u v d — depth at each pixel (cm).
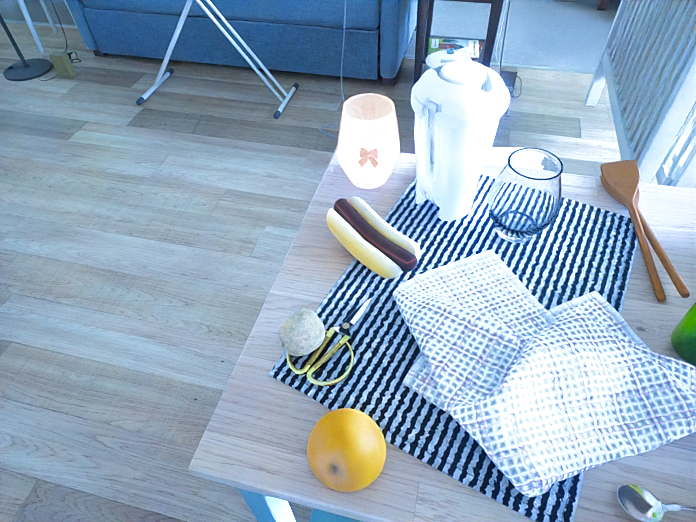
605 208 69.1
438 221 67.5
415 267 57.1
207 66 290.9
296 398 50.8
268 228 195.7
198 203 207.0
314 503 44.1
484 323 51.5
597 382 47.7
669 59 158.1
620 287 58.9
